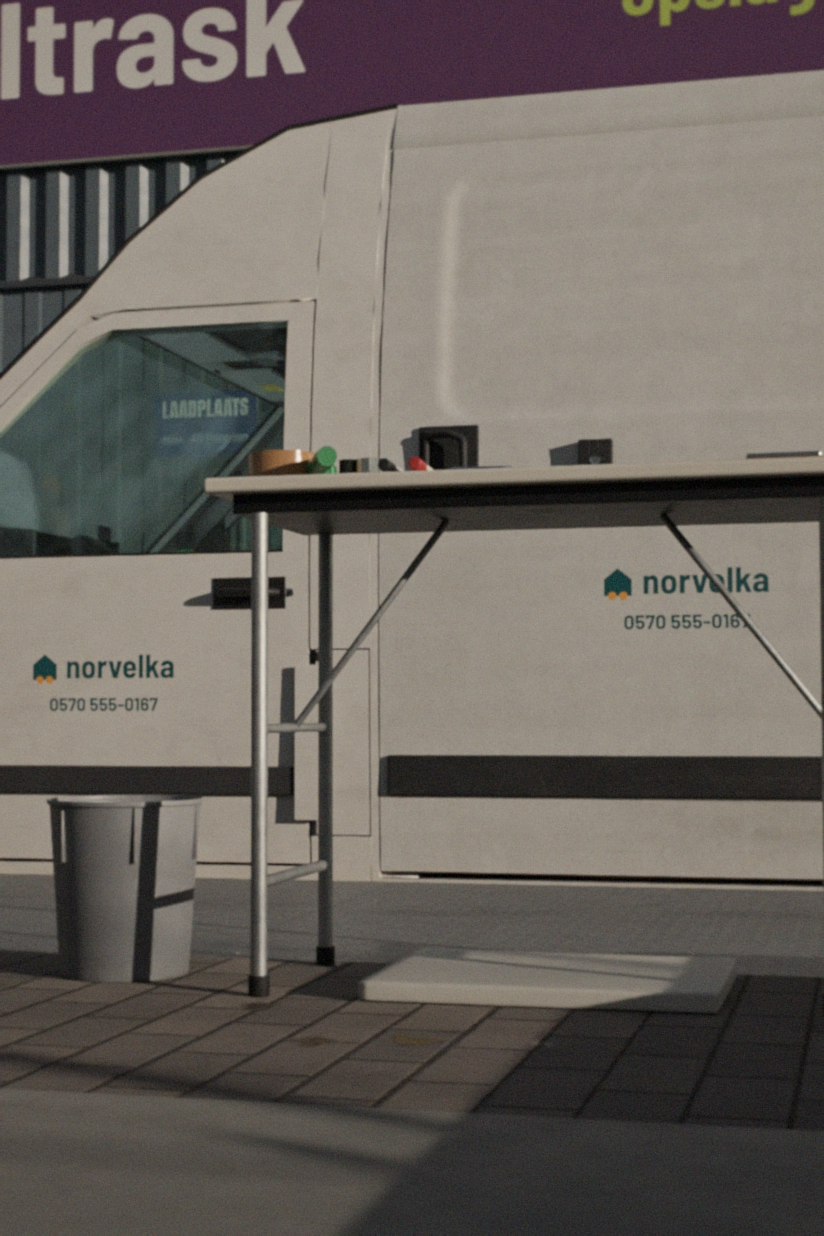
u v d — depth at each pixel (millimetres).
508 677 4395
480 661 4412
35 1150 1691
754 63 7734
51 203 8555
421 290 4543
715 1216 1466
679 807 4288
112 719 4638
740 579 4269
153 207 8460
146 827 2744
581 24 7923
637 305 4405
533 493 2542
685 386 4344
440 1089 1961
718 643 4277
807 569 4234
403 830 4448
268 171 4759
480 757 4395
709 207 4425
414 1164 1636
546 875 4520
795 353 4291
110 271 4773
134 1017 2428
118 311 4741
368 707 4476
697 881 4345
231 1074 2044
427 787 4422
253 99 8273
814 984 2709
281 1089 1962
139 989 2673
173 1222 1452
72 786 4642
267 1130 1770
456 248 4557
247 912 3698
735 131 4470
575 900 3921
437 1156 1665
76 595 4672
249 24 8295
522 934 3324
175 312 4694
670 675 4301
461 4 8057
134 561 4638
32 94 8540
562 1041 2245
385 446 4500
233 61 8305
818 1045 2215
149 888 2748
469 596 4424
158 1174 1602
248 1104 1888
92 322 4784
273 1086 1978
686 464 2463
